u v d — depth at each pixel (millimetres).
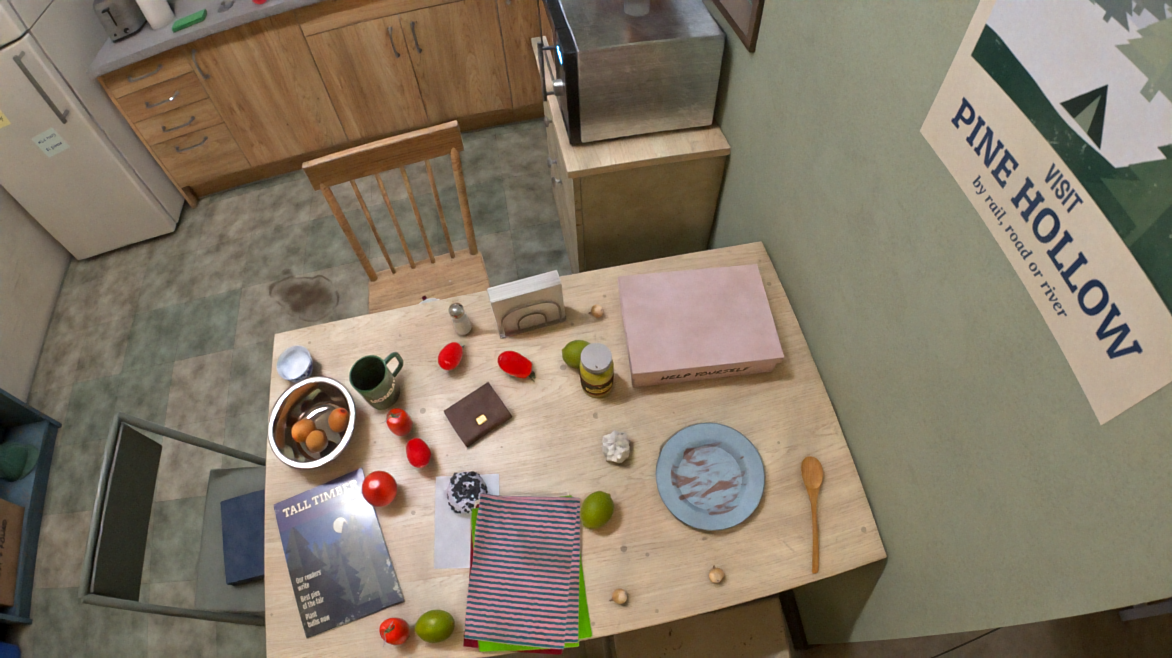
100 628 1574
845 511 1009
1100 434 478
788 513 1017
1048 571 563
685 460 1079
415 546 1024
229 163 2419
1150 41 336
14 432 1886
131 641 1557
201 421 1981
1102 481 477
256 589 1249
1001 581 654
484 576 979
